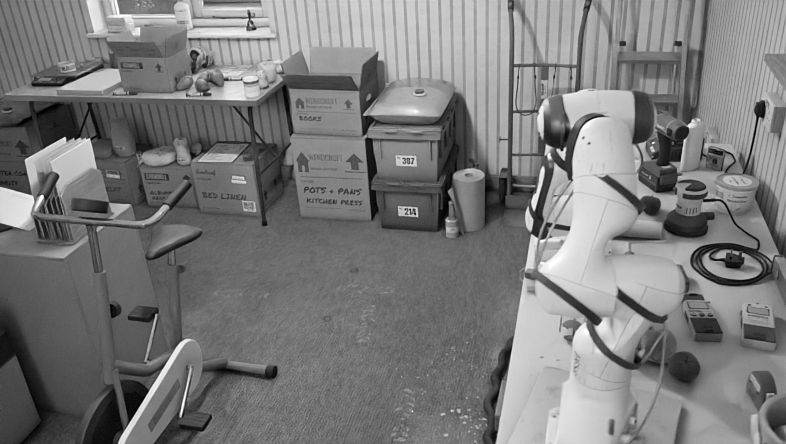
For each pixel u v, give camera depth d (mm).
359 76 4007
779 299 1803
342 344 3055
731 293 1839
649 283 1214
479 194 3801
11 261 2448
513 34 3644
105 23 4602
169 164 4304
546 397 1509
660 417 1438
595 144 1242
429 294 3358
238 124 4560
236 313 3311
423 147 3669
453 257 3647
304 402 2745
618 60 3662
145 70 3850
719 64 3238
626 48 3772
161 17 4506
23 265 2443
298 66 3964
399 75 4147
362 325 3170
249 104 3696
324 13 4083
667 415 1442
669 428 1410
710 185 2403
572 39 3818
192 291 3503
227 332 3182
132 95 3886
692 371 1524
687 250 2039
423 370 2873
